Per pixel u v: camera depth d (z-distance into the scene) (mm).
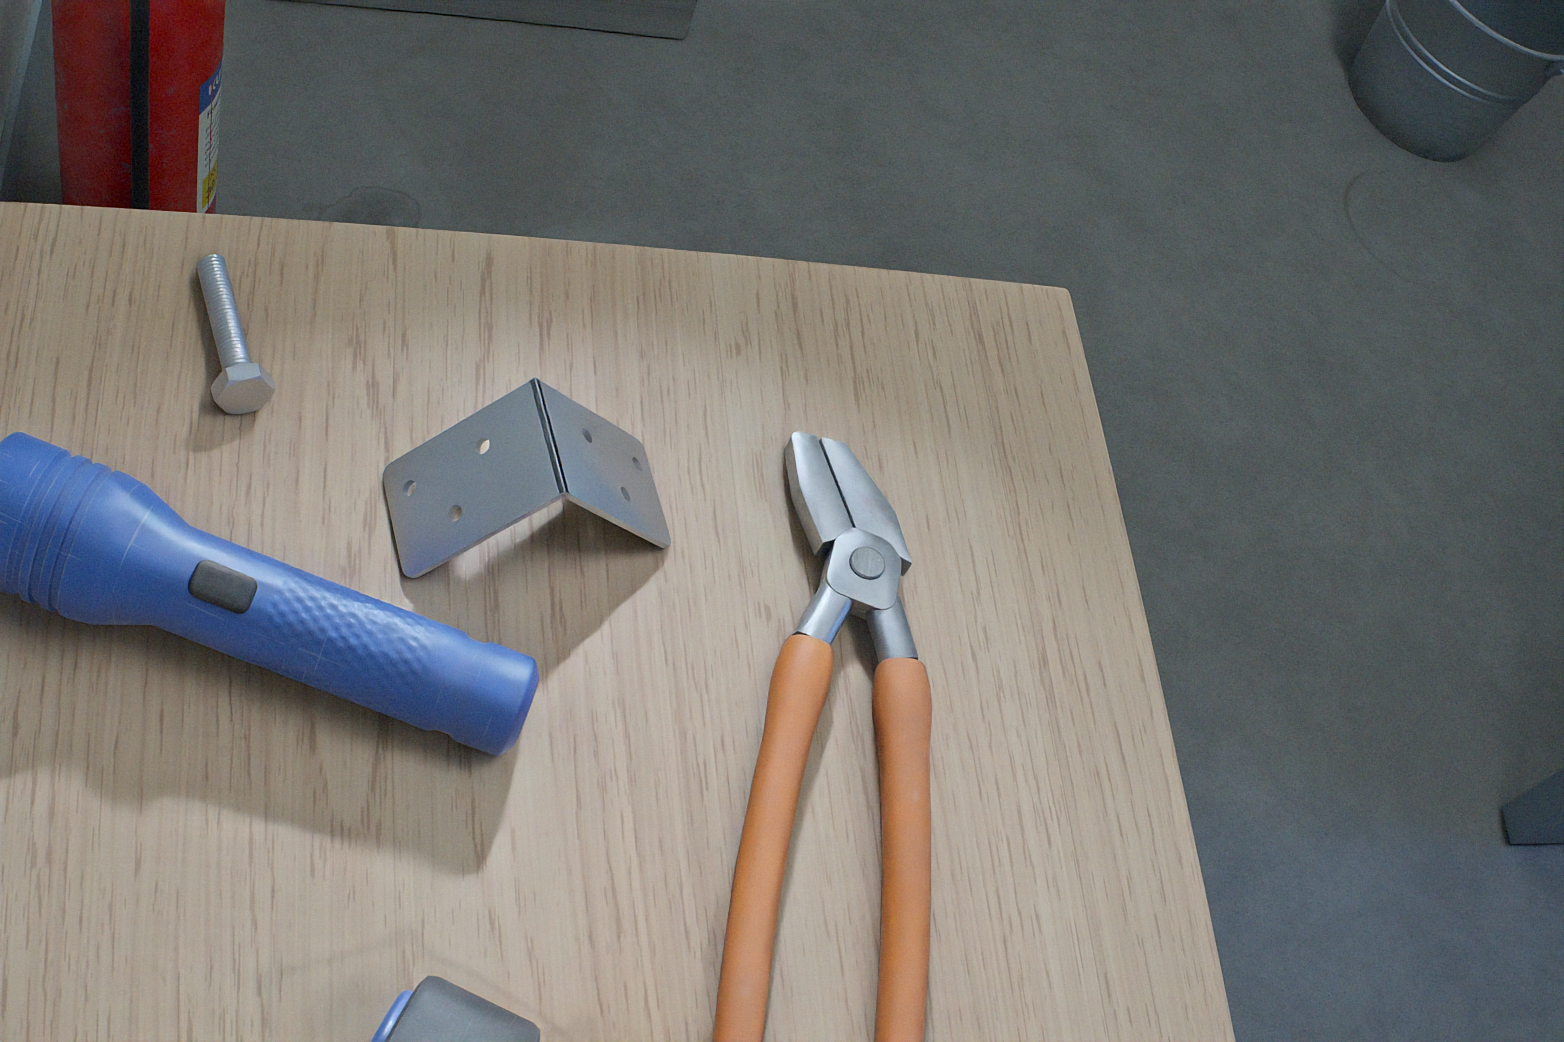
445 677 474
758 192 1822
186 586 461
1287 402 1890
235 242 562
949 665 558
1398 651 1754
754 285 615
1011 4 2109
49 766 456
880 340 619
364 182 1682
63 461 461
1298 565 1773
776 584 555
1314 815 1620
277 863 462
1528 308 2110
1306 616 1742
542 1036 460
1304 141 2141
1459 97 2091
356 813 476
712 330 599
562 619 526
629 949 479
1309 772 1644
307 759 480
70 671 472
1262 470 1826
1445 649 1775
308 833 469
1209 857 1564
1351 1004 1525
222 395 518
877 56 1986
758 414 587
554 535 541
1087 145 2011
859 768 529
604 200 1756
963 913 514
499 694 476
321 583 477
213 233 561
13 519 446
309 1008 445
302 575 476
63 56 1281
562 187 1750
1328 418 1896
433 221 1681
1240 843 1581
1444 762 1698
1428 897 1609
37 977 426
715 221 1784
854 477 567
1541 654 1813
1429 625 1785
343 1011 447
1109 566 596
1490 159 2252
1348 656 1731
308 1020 443
